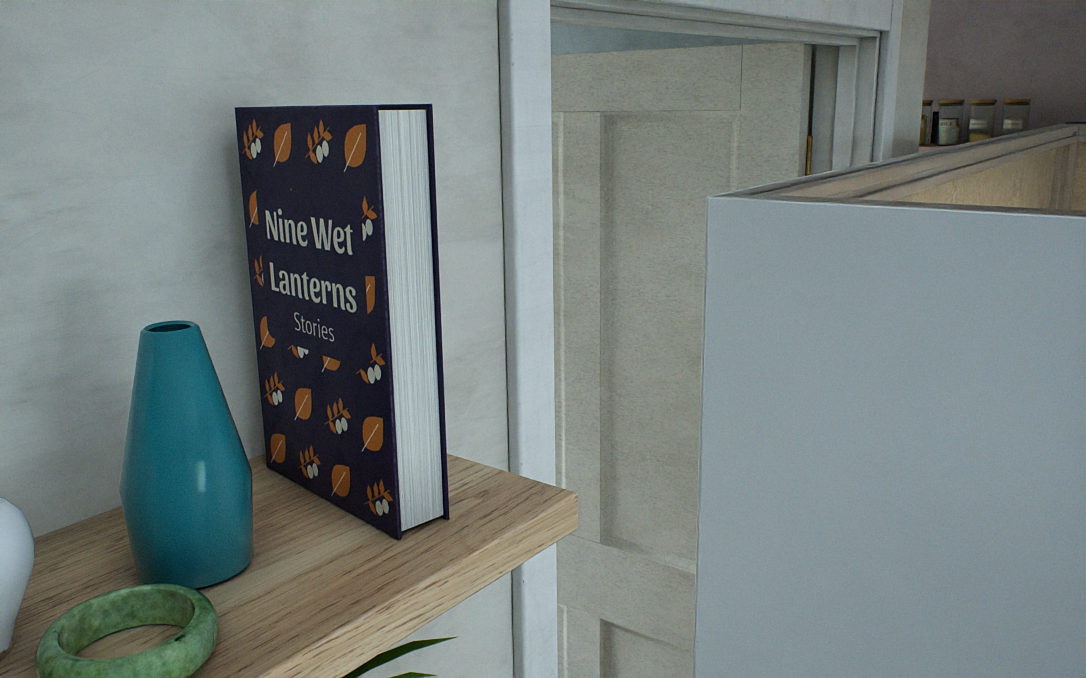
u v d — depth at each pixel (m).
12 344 0.509
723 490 0.864
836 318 0.764
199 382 0.457
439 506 0.538
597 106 1.793
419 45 0.715
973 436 0.716
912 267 0.718
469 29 0.756
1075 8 3.456
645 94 1.726
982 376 0.703
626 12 0.970
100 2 0.521
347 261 0.504
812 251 0.765
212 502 0.458
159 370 0.449
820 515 0.809
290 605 0.454
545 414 0.886
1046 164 2.160
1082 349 0.658
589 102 1.802
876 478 0.771
